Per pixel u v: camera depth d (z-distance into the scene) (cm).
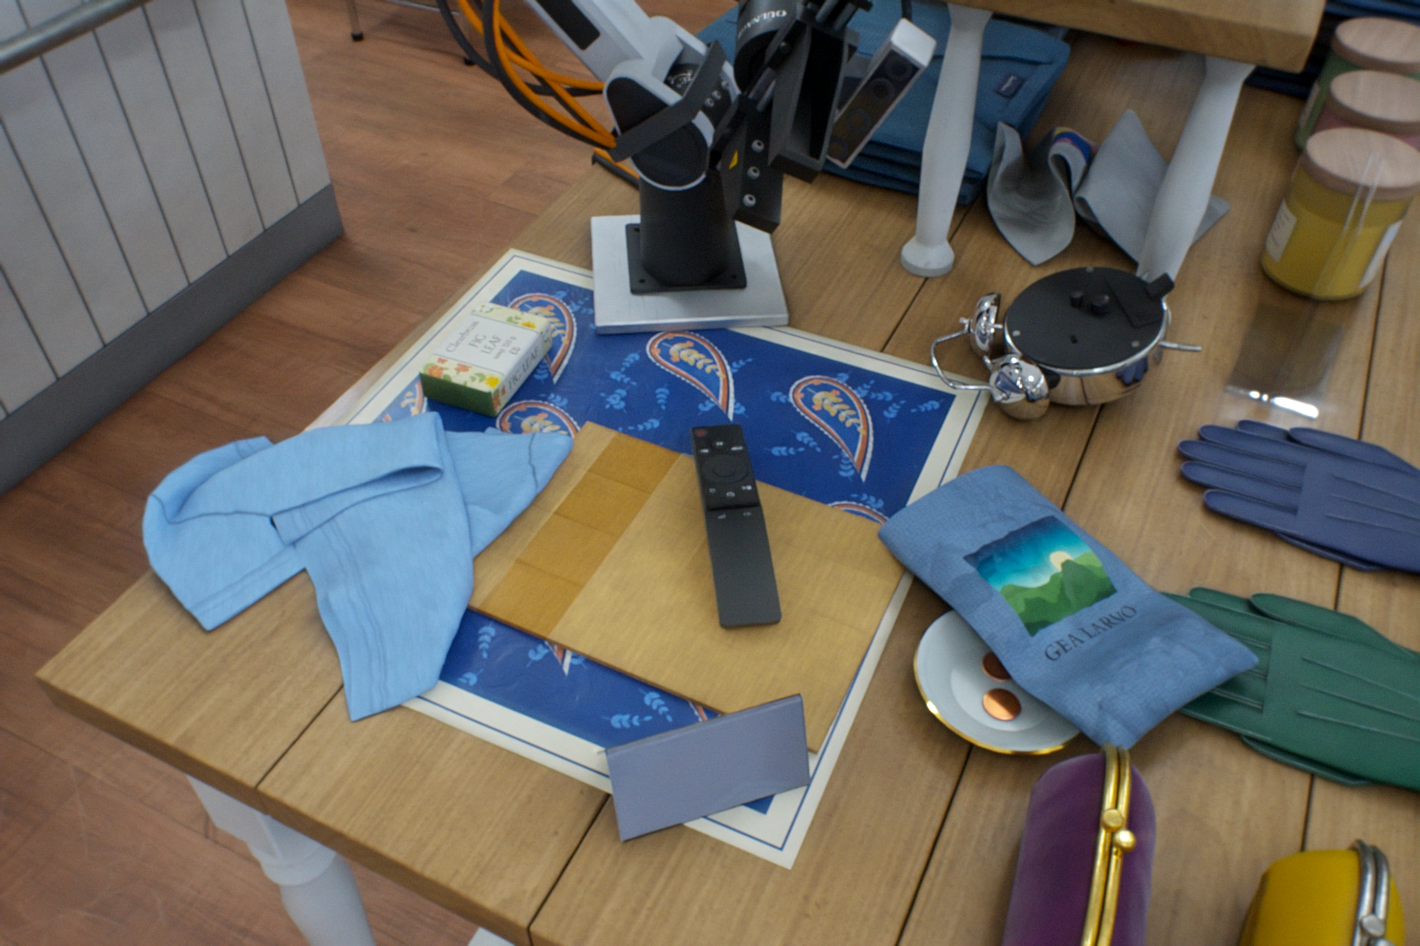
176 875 137.7
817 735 61.8
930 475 76.4
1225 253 94.9
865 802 59.6
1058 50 110.2
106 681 64.2
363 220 235.9
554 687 64.2
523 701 63.6
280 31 201.1
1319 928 47.2
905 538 68.7
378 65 283.6
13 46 149.8
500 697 63.7
